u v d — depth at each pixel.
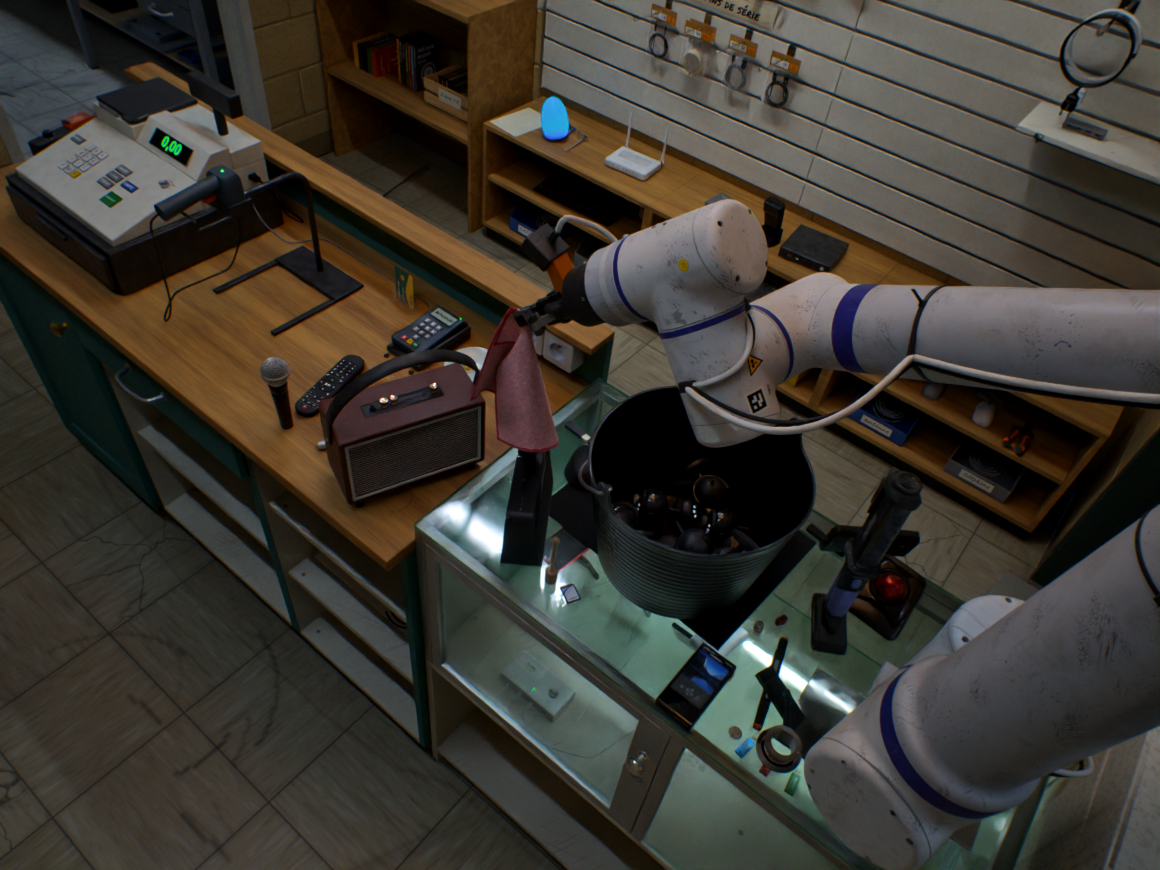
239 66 3.469
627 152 3.113
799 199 2.928
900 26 2.424
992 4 2.251
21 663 2.128
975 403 2.714
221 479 2.087
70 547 2.372
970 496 2.732
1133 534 0.606
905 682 0.862
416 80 3.531
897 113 2.561
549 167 3.480
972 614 1.002
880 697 0.901
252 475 1.712
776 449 1.308
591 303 0.958
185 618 2.257
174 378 1.617
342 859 1.889
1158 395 0.636
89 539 2.396
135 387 1.840
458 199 3.798
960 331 0.787
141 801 1.932
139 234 1.729
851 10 2.485
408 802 1.987
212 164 1.778
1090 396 0.675
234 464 1.686
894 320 0.845
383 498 1.467
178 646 2.200
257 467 1.696
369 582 1.672
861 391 2.881
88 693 2.092
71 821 1.889
